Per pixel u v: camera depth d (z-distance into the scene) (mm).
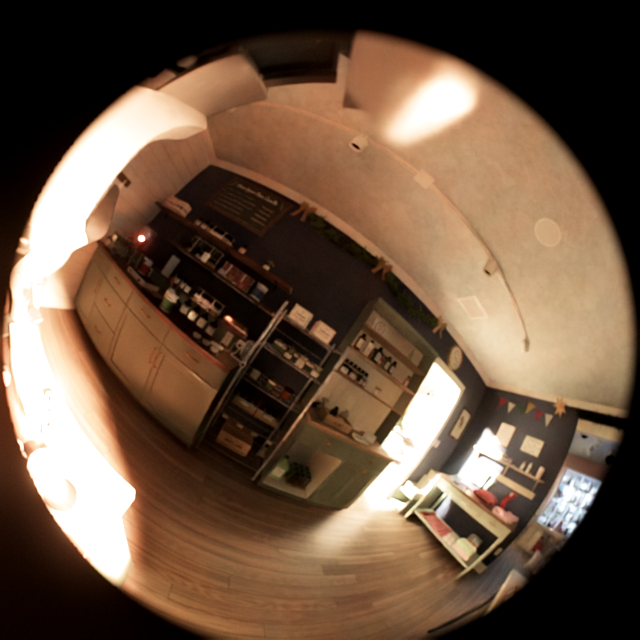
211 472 1069
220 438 1299
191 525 517
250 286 1621
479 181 514
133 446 673
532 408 1368
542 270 564
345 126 642
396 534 1256
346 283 1854
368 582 511
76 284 637
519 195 358
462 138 329
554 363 871
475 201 662
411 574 578
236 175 1530
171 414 1050
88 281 745
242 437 1401
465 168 506
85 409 454
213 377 1114
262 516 944
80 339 696
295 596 311
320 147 928
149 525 308
